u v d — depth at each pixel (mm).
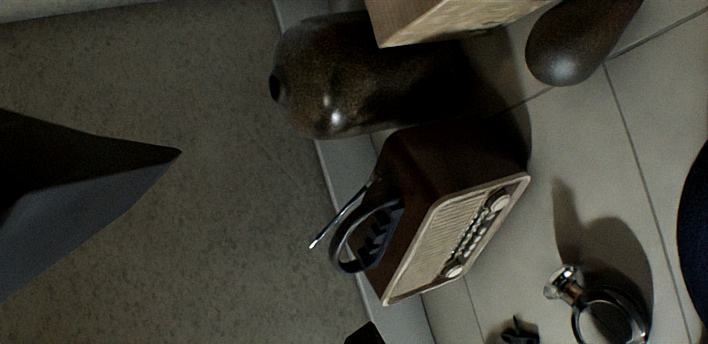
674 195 438
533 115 559
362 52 575
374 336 146
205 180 736
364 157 835
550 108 537
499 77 588
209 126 754
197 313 694
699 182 299
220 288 714
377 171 574
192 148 737
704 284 284
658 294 471
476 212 571
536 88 547
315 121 593
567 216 549
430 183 518
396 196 540
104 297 648
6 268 83
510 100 582
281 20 824
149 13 748
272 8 835
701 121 403
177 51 755
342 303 783
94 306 641
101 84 700
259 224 755
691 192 306
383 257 611
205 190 733
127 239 675
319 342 756
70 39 692
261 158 777
